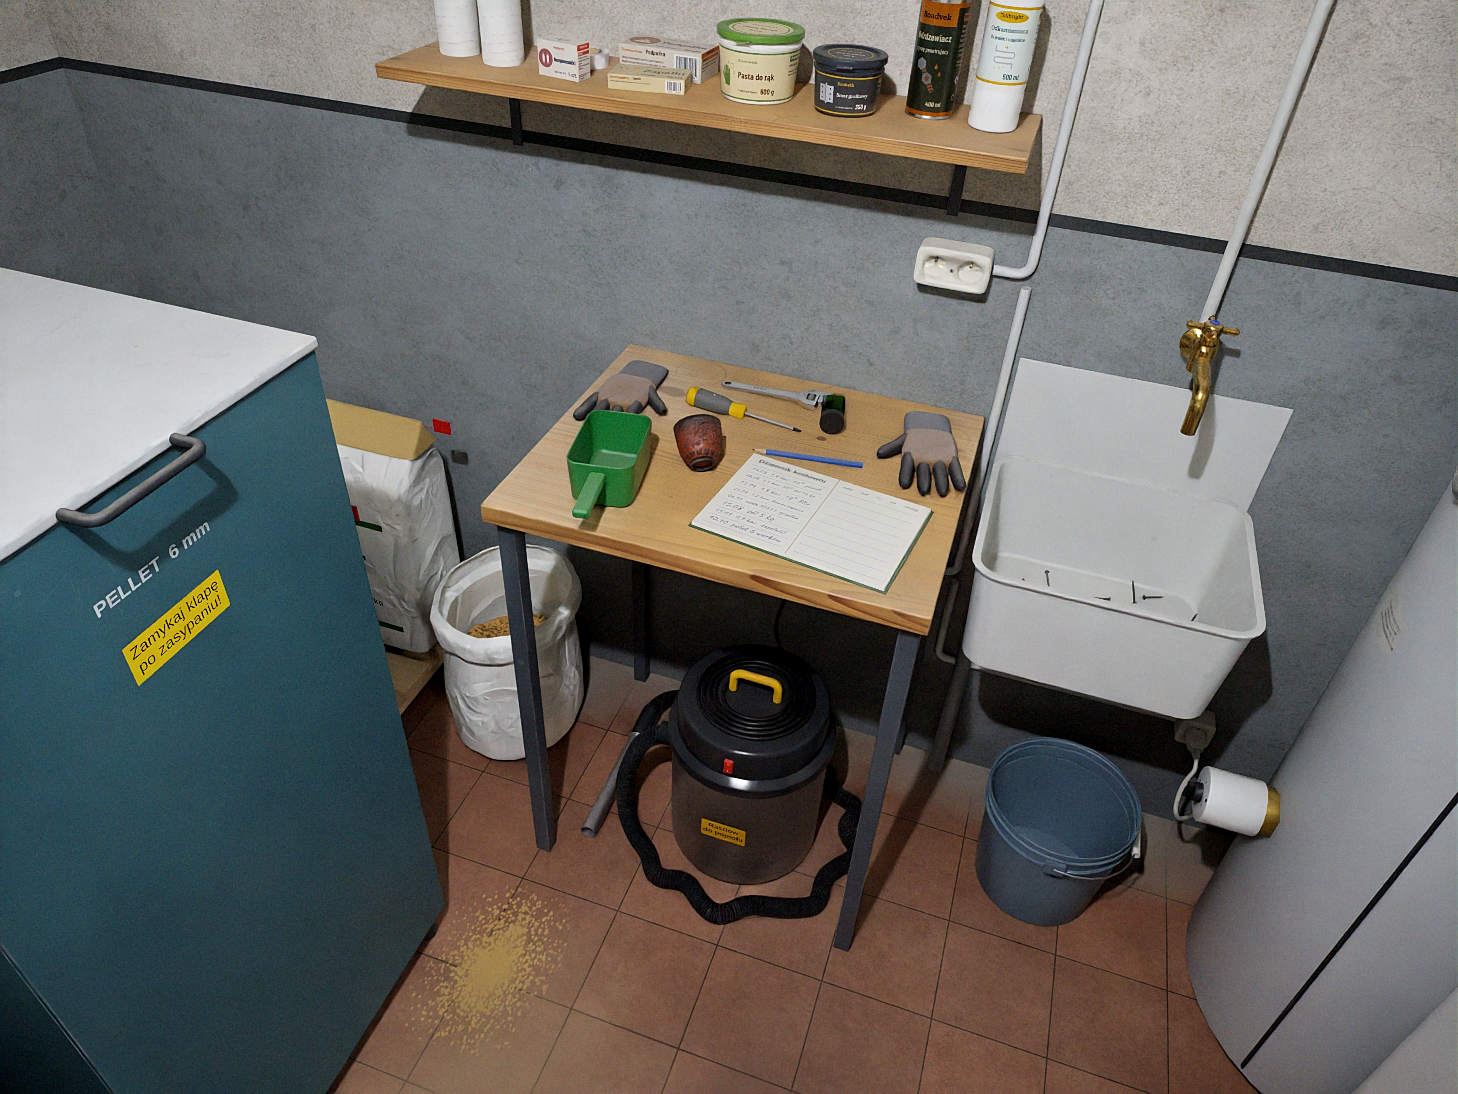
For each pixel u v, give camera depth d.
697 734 1.740
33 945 0.938
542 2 1.540
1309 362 1.484
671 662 2.330
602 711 2.273
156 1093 1.160
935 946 1.859
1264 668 1.818
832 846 2.019
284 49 1.729
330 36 1.687
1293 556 1.672
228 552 1.062
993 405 1.673
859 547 1.388
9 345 1.060
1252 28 1.271
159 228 2.060
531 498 1.455
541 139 1.671
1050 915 1.870
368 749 1.430
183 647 1.032
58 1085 1.158
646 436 1.466
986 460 1.735
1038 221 1.476
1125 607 1.420
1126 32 1.317
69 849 0.952
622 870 1.953
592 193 1.699
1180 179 1.397
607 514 1.434
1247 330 1.485
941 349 1.660
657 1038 1.701
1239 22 1.271
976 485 1.769
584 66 1.418
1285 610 1.736
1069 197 1.458
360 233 1.904
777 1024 1.730
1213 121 1.344
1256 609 1.430
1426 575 1.257
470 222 1.811
